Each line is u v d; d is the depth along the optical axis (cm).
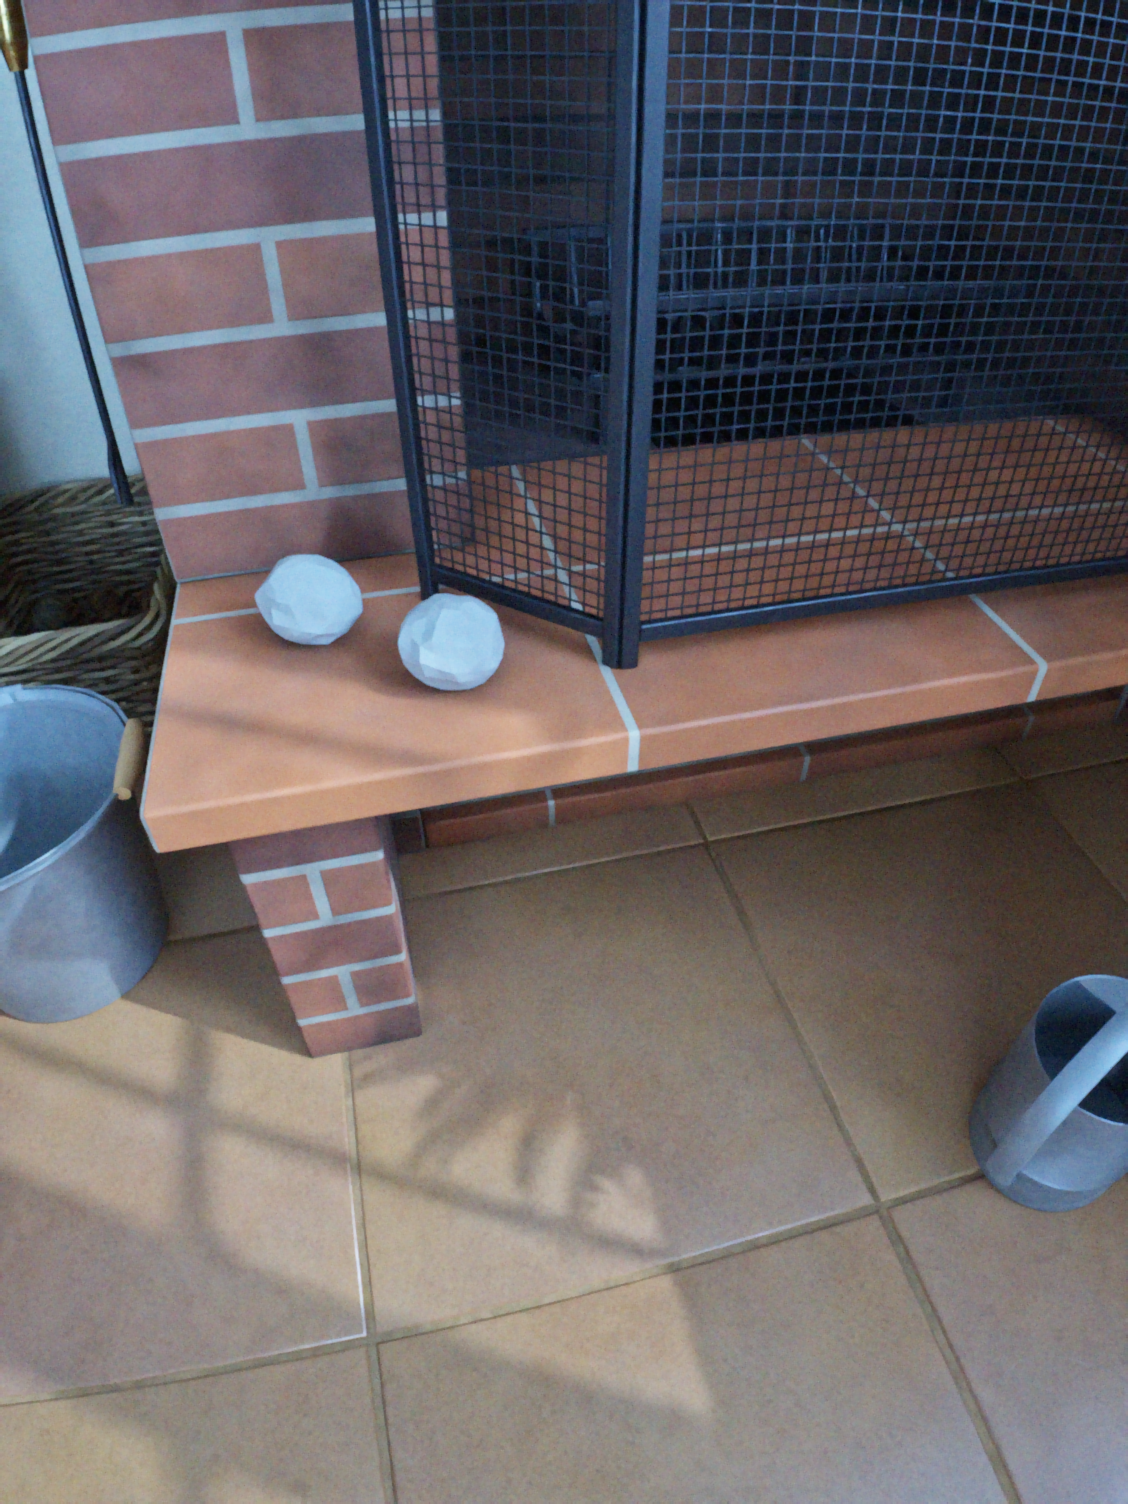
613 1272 65.0
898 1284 63.7
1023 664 61.5
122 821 75.1
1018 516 78.1
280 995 83.2
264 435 64.1
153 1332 61.0
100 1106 74.4
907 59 98.2
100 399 70.1
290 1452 55.5
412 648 56.7
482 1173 70.8
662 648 63.1
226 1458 55.0
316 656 62.5
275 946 67.1
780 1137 72.8
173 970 85.2
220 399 61.7
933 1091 75.5
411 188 56.0
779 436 91.4
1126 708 110.4
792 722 58.9
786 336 116.0
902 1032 79.9
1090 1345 59.5
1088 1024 70.7
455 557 72.7
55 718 82.7
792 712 58.3
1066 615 66.2
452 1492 54.0
